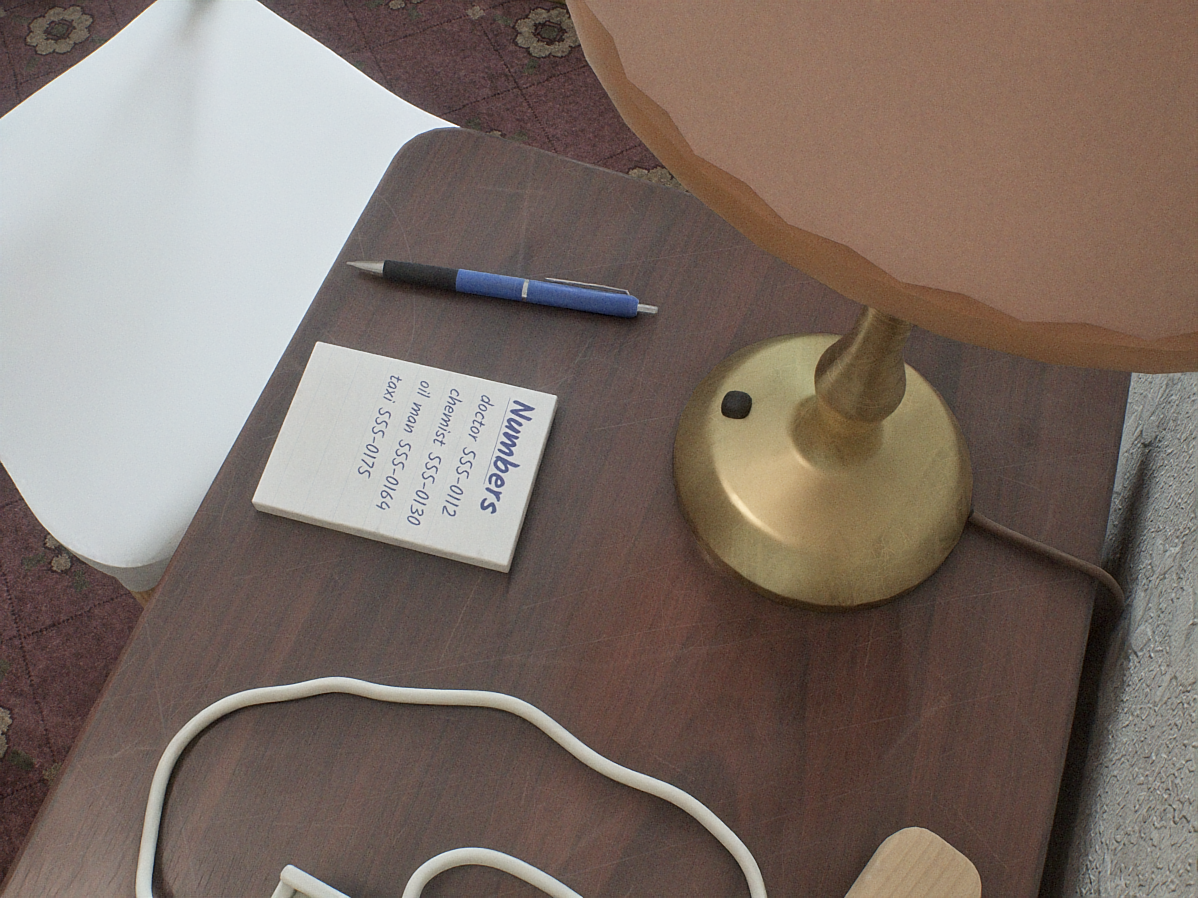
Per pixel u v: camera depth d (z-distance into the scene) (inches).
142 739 17.22
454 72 64.15
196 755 17.12
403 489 18.71
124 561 32.09
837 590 17.77
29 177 38.49
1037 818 16.76
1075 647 17.93
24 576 50.75
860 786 16.98
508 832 16.67
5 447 34.08
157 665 17.73
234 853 16.49
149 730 17.28
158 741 17.21
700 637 18.00
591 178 22.00
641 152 61.61
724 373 19.14
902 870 15.16
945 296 7.93
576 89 63.60
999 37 6.61
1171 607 17.21
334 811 16.78
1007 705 17.52
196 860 16.44
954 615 18.17
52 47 65.22
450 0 66.71
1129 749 17.00
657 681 17.69
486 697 17.35
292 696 17.36
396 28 65.69
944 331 8.08
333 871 16.40
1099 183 7.02
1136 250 7.35
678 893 16.30
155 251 37.42
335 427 19.20
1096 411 19.82
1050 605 18.24
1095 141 6.82
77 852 16.45
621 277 20.99
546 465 19.31
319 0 66.74
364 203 37.91
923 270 7.88
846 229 8.03
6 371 35.39
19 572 50.83
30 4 66.87
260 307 35.98
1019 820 16.75
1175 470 18.93
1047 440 19.56
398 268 20.62
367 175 38.56
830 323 20.58
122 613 50.04
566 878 16.39
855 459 17.63
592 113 62.82
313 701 17.51
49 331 36.05
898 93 7.22
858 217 7.93
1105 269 7.51
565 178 22.00
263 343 35.19
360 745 17.22
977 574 18.48
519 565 18.52
